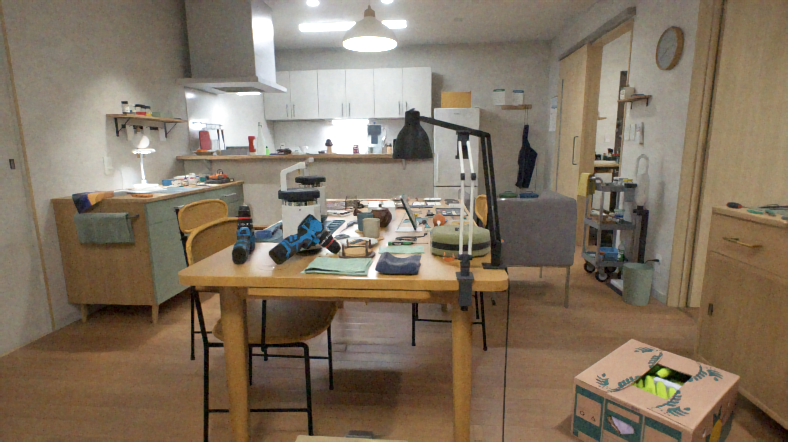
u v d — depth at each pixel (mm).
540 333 2381
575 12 4306
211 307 2829
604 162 4492
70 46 2584
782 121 2465
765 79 2433
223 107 4511
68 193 2575
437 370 1999
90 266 2515
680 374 1638
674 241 2678
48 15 2434
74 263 2521
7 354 2205
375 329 2458
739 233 1574
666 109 2789
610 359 1628
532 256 2679
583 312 2673
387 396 1795
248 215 1354
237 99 4840
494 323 2522
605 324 2490
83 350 2240
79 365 2084
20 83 2269
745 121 2482
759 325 1484
